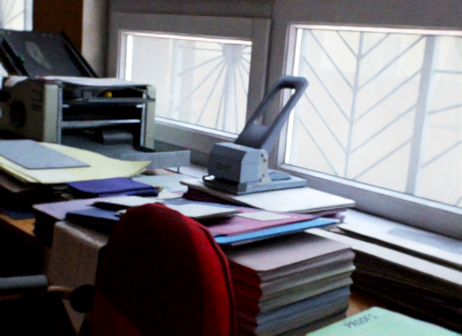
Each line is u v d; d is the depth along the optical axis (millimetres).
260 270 1103
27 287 1243
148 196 1847
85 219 1438
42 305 2560
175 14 2756
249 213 1393
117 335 1156
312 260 1194
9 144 2210
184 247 983
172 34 2756
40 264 2835
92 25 3083
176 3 2746
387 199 2060
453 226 1906
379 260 1371
